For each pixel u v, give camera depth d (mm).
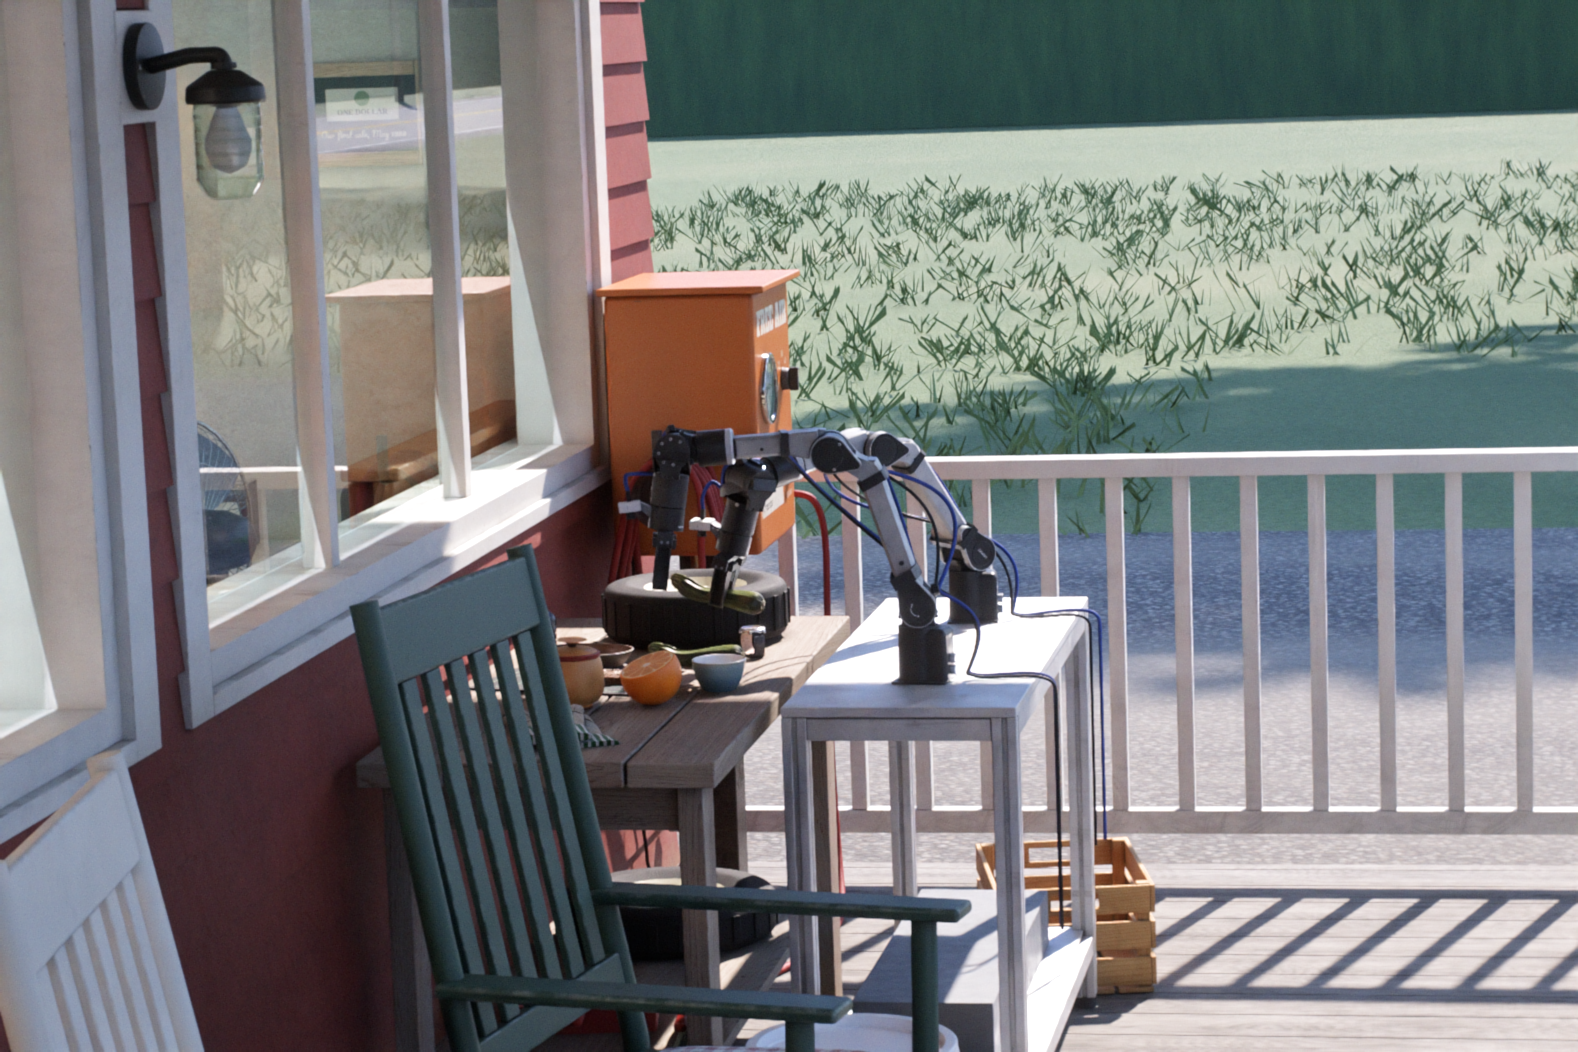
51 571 4564
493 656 4894
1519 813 7500
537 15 7152
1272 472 7470
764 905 4951
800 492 7574
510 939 4785
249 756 5110
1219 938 7157
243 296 7809
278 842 5227
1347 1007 6636
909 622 5807
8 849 4232
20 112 4484
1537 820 7495
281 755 5244
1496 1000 6646
